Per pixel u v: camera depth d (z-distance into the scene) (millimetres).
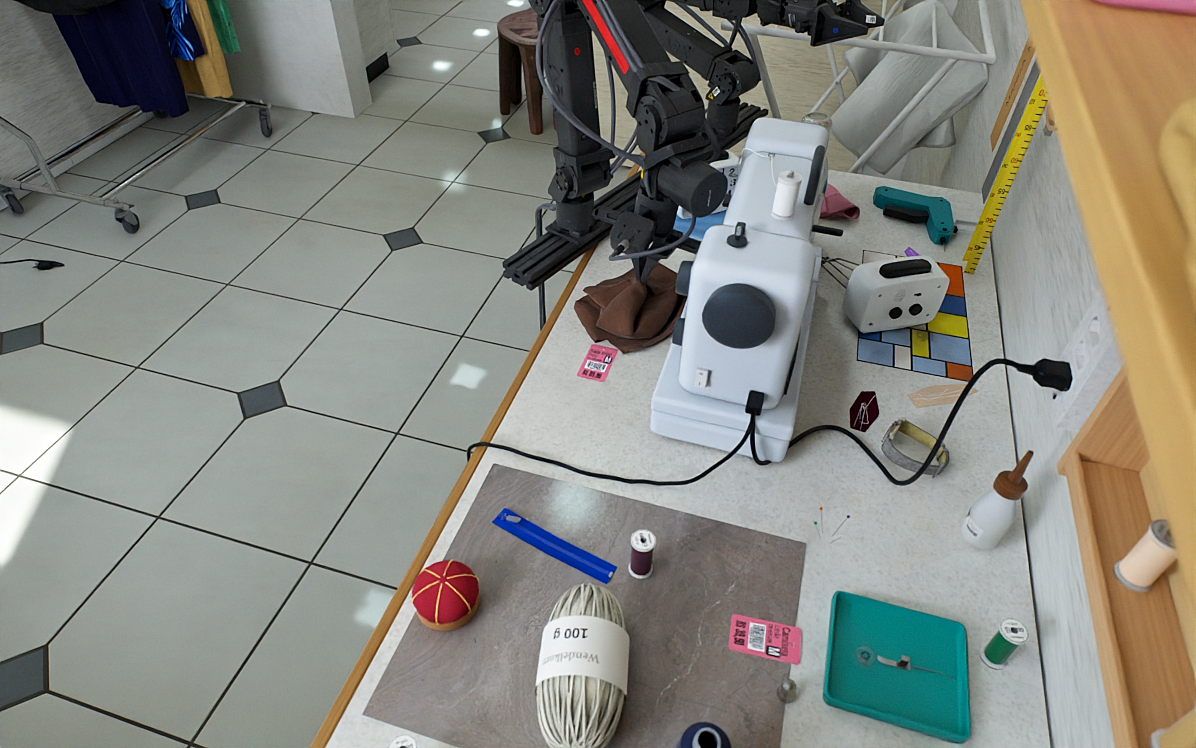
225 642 1556
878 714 712
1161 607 560
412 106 3357
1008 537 874
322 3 2952
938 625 788
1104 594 558
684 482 895
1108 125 259
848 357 1091
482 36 3966
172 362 2151
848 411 1014
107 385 2081
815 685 745
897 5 2185
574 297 1179
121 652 1537
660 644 772
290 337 2236
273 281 2429
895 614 796
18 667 1511
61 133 2854
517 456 947
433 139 3139
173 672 1509
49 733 1422
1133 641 540
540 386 1037
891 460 941
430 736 703
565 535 863
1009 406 1026
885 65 1720
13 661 1519
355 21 3119
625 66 944
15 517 1766
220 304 2341
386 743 698
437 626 771
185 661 1526
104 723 1436
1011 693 744
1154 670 525
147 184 2843
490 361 2178
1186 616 545
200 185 2845
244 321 2285
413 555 1712
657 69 917
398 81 3544
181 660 1527
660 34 1483
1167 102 273
